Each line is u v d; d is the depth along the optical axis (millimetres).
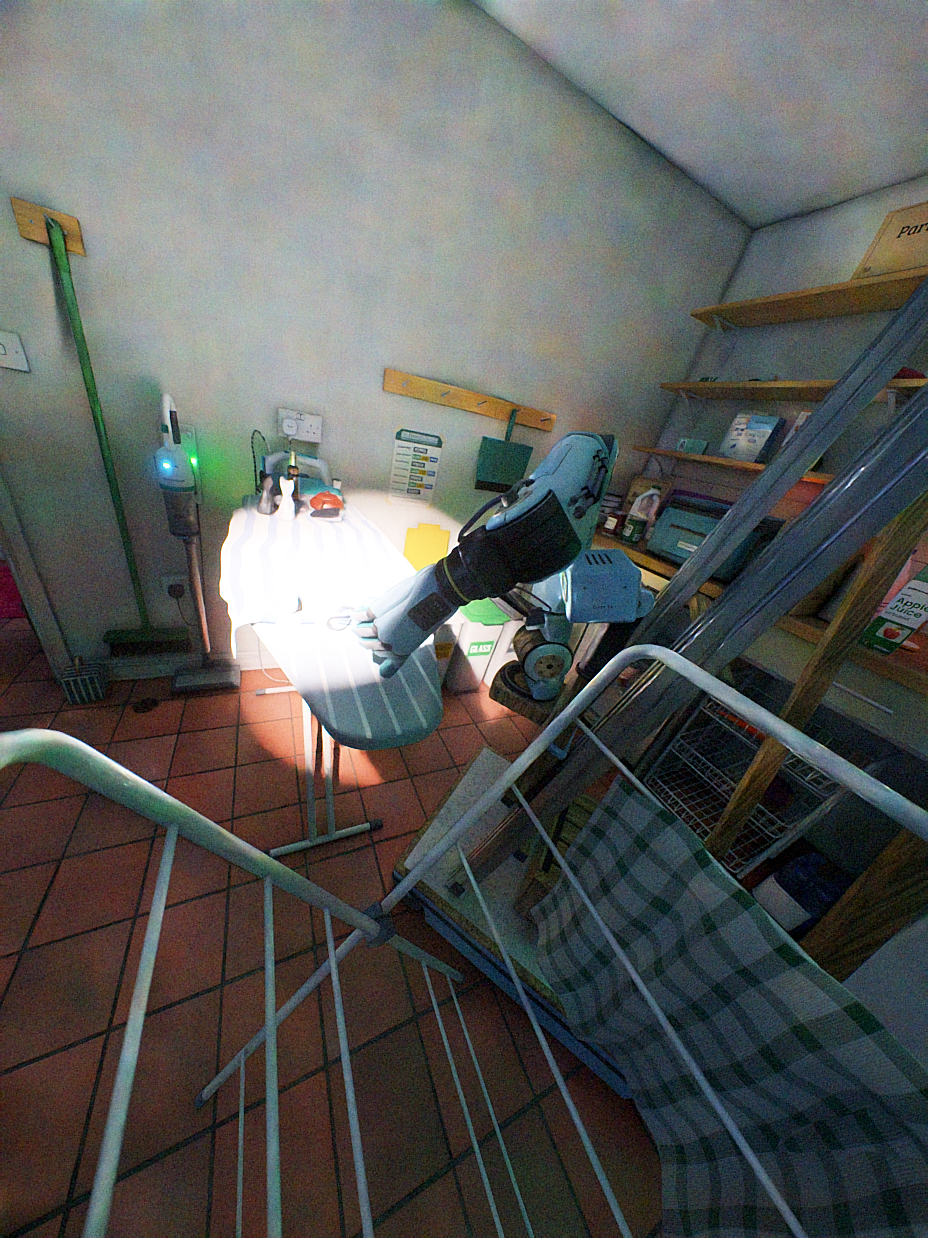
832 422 594
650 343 1631
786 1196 255
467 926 841
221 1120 655
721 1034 288
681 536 1316
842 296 1195
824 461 1370
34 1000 733
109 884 916
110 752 1222
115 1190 581
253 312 1092
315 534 936
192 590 1384
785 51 905
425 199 1105
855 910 448
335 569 761
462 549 354
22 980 752
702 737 1520
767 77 969
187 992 781
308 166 983
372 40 915
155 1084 674
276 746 1367
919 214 1029
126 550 1246
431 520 1680
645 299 1519
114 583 1327
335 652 507
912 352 529
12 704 1311
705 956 287
